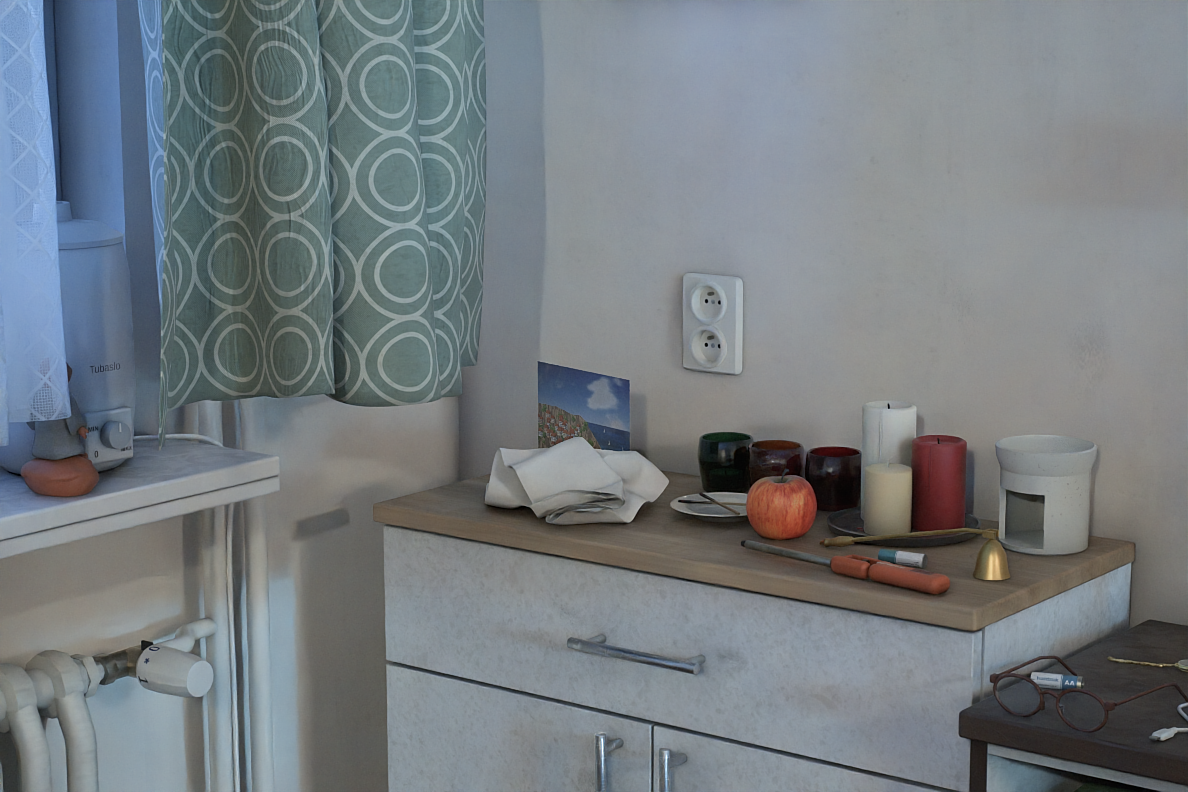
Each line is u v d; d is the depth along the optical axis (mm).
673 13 2859
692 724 2541
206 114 2377
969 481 2706
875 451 2615
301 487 2939
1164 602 2582
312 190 2315
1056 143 2582
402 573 2765
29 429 2482
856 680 2407
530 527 2643
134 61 2661
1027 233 2618
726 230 2857
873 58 2703
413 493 2814
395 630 2784
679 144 2880
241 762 2907
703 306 2890
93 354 2483
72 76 2692
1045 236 2606
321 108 2313
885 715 2392
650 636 2558
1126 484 2589
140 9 2278
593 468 2659
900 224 2712
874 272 2742
